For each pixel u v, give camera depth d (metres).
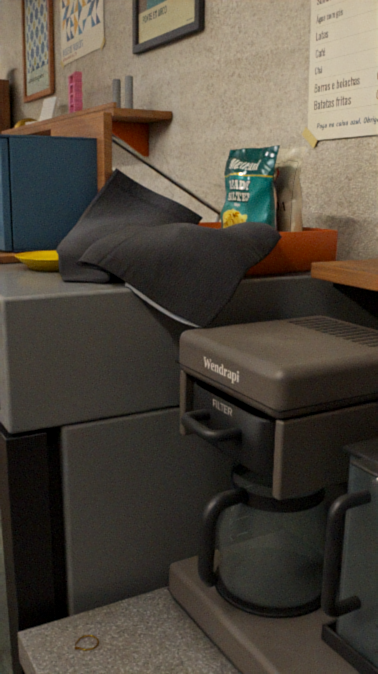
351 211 1.044
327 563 0.576
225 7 1.286
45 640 0.721
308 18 1.081
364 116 0.991
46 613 0.770
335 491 0.769
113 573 0.805
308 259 0.892
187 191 1.098
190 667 0.683
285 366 0.585
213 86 1.354
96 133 1.001
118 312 0.737
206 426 0.699
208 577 0.675
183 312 0.739
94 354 0.732
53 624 0.748
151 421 0.787
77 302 0.710
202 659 0.695
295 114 1.137
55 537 0.768
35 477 0.727
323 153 1.086
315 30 1.064
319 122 1.080
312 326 0.750
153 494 0.810
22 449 0.713
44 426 0.721
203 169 1.422
